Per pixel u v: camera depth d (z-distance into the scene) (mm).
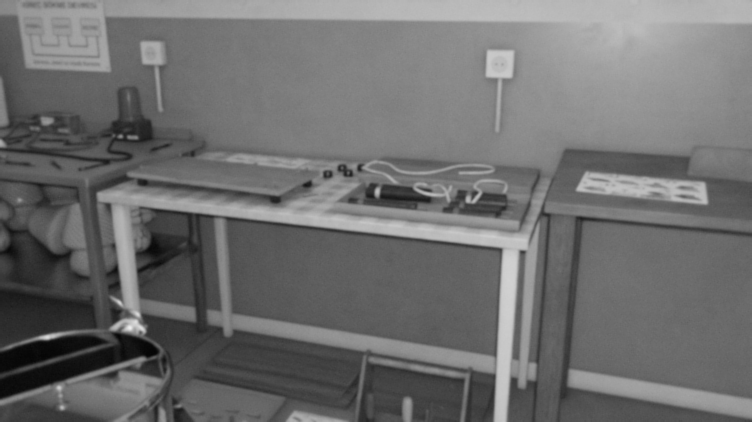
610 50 2082
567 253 1646
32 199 2782
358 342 2665
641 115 2105
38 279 2338
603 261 2271
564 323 1701
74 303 3092
